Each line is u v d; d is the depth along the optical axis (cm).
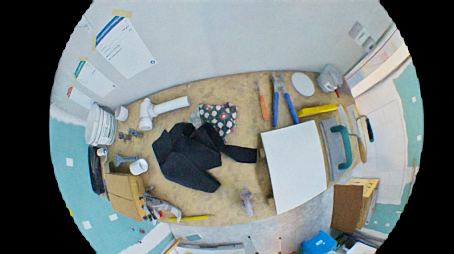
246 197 23.4
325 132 30.5
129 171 27.1
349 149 22.4
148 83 30.2
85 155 18.4
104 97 22.4
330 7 9.2
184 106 32.6
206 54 27.5
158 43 18.2
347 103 36.4
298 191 25.2
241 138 31.6
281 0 12.3
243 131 32.1
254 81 36.6
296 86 35.9
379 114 48.8
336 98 36.6
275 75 37.7
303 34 21.9
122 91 26.6
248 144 31.2
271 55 31.7
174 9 11.5
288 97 33.0
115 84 21.5
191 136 30.0
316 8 11.7
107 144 26.7
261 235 82.3
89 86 12.1
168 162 27.3
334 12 10.1
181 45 21.8
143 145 30.1
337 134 30.2
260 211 25.9
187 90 35.5
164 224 74.2
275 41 25.7
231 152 30.2
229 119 30.9
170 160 27.6
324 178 25.8
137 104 34.2
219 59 30.7
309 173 26.5
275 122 31.0
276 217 89.0
